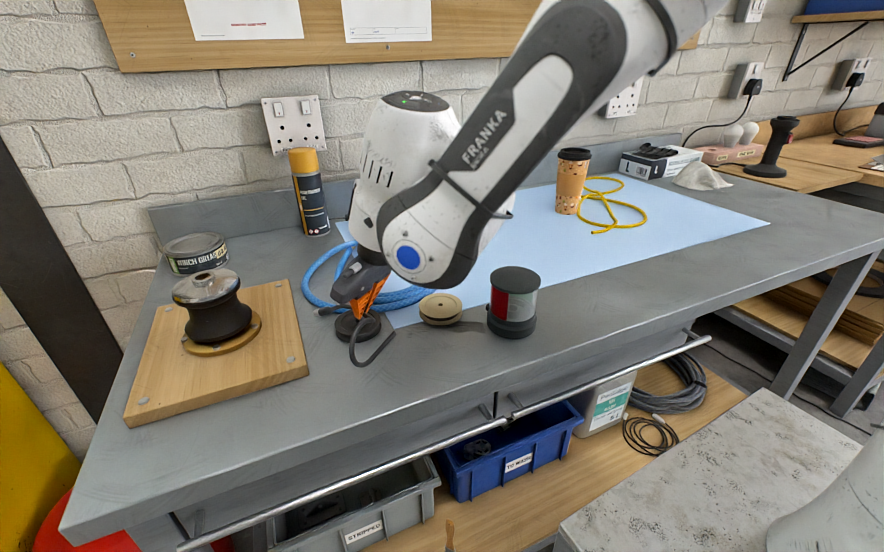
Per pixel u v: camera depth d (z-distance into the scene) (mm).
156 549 493
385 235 341
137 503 407
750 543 450
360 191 448
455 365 567
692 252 847
